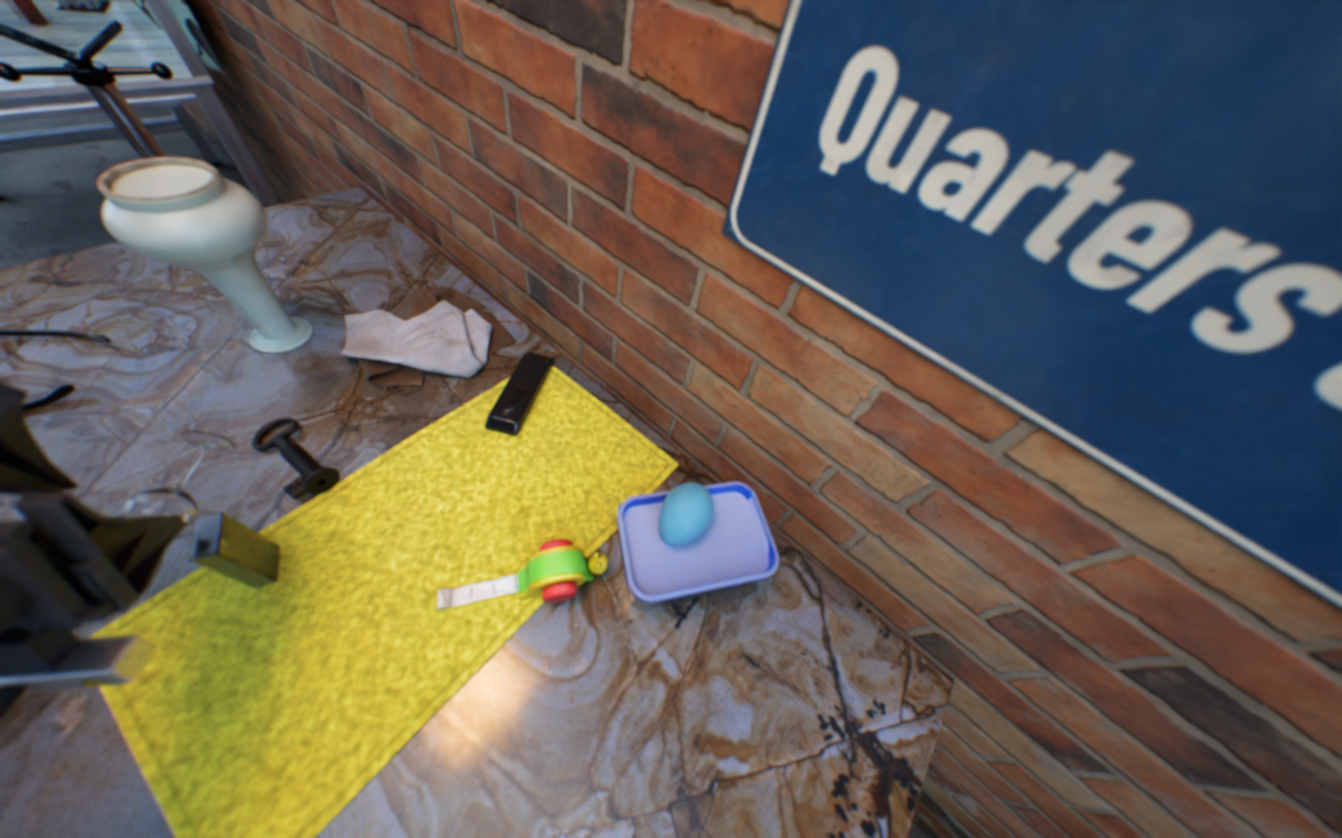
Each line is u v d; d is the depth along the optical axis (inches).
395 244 33.45
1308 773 15.07
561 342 35.35
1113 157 10.26
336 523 20.15
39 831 13.36
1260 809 17.01
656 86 17.25
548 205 26.33
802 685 19.45
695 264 21.04
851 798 17.26
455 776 15.71
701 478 25.20
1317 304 9.47
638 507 20.32
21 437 11.01
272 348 25.43
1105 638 17.41
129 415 21.77
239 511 19.91
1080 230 11.32
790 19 12.99
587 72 19.08
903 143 12.81
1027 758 24.84
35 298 25.02
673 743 17.38
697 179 18.34
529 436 24.79
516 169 26.49
